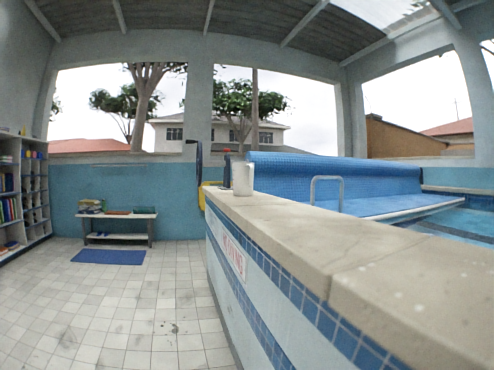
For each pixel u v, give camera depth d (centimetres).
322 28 261.2
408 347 10.7
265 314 49.4
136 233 270.0
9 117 150.9
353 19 221.7
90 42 233.8
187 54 284.0
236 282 77.7
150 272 185.6
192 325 115.2
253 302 58.9
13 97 150.3
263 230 45.4
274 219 54.7
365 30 243.5
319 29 265.3
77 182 248.2
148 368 71.6
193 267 207.4
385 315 14.3
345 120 369.6
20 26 109.4
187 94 289.0
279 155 156.4
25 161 175.1
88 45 233.4
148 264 203.4
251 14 245.7
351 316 18.6
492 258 14.9
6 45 99.4
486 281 11.3
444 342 7.7
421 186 211.4
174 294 151.8
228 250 90.0
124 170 269.7
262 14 248.4
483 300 9.0
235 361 83.2
